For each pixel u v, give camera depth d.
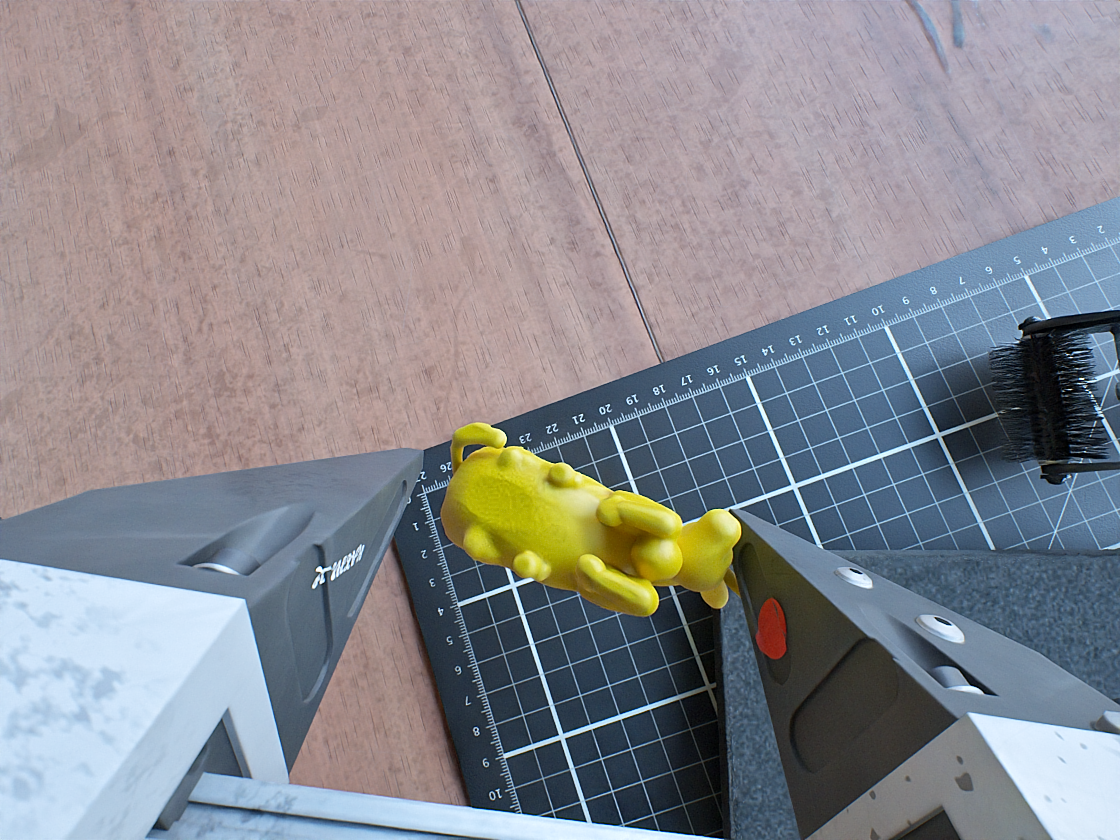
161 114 0.196
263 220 0.185
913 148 0.167
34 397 0.183
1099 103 0.163
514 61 0.185
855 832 0.060
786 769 0.076
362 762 0.154
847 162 0.168
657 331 0.165
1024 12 0.170
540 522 0.099
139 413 0.178
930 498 0.148
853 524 0.149
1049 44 0.168
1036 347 0.138
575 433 0.161
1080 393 0.137
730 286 0.165
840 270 0.163
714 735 0.145
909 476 0.150
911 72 0.171
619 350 0.166
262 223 0.185
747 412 0.157
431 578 0.158
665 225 0.171
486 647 0.154
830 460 0.153
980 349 0.153
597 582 0.090
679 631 0.149
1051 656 0.128
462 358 0.170
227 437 0.174
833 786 0.066
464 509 0.107
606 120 0.178
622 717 0.147
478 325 0.171
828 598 0.074
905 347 0.155
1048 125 0.164
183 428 0.176
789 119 0.172
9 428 0.182
